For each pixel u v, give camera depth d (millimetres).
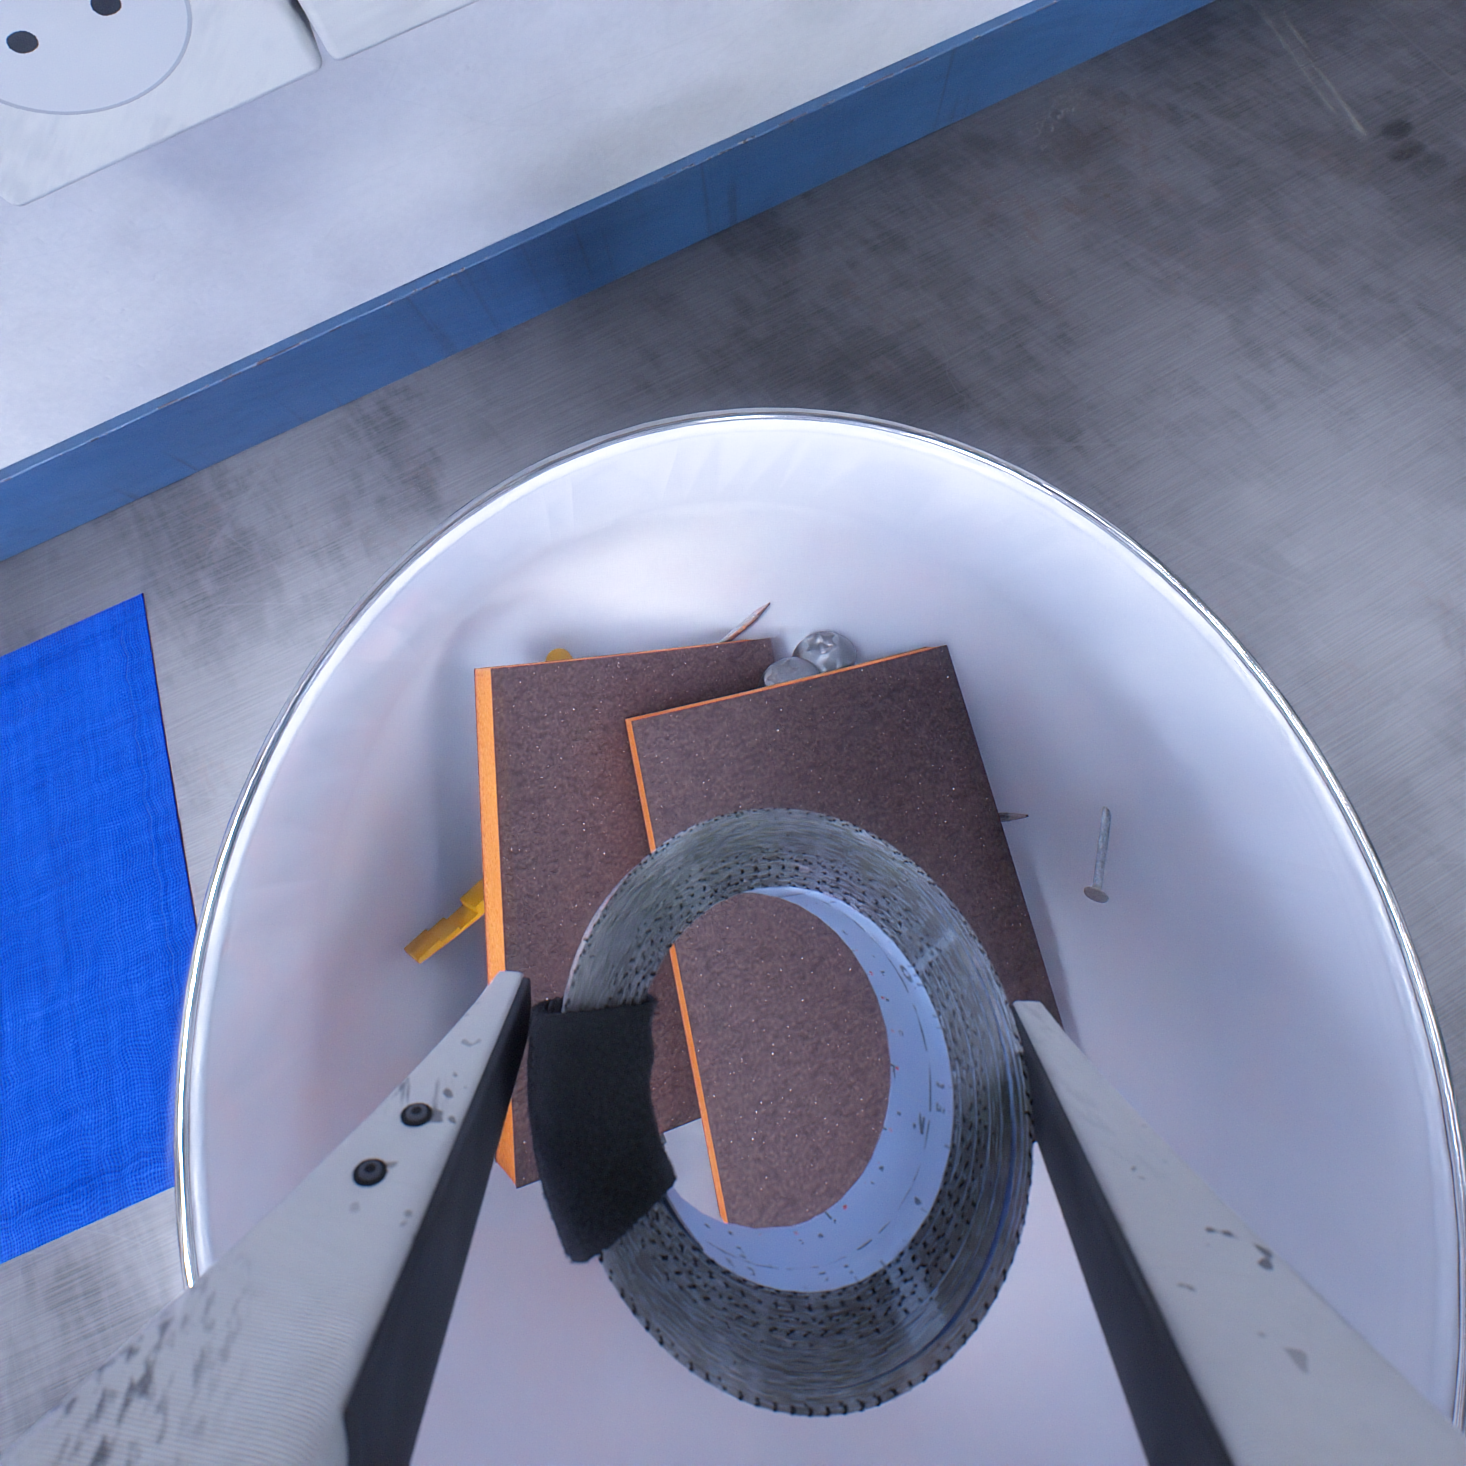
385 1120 94
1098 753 248
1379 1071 157
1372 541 306
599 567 290
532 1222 221
